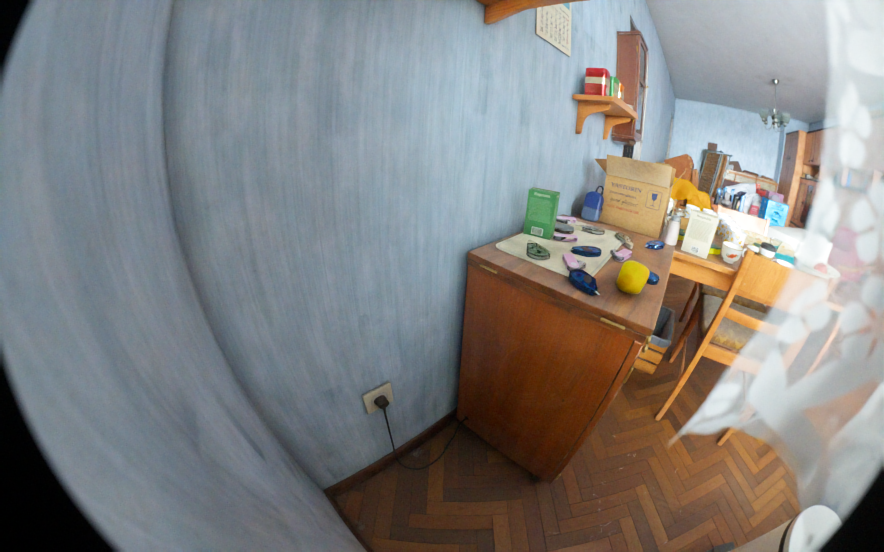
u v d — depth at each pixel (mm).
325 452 507
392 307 577
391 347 602
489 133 663
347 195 443
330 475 529
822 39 792
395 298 577
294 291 405
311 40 321
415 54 457
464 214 672
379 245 516
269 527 101
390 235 529
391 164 491
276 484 203
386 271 543
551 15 725
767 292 534
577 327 502
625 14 1322
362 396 560
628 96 1295
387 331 582
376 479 639
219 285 306
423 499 592
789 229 1185
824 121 2166
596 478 640
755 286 570
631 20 1445
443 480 670
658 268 615
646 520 428
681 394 937
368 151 450
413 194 546
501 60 625
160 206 187
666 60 3159
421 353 688
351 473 591
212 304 300
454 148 593
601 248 726
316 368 461
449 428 888
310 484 414
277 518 129
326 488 524
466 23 516
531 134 801
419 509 554
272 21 269
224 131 274
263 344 372
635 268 481
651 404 926
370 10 367
